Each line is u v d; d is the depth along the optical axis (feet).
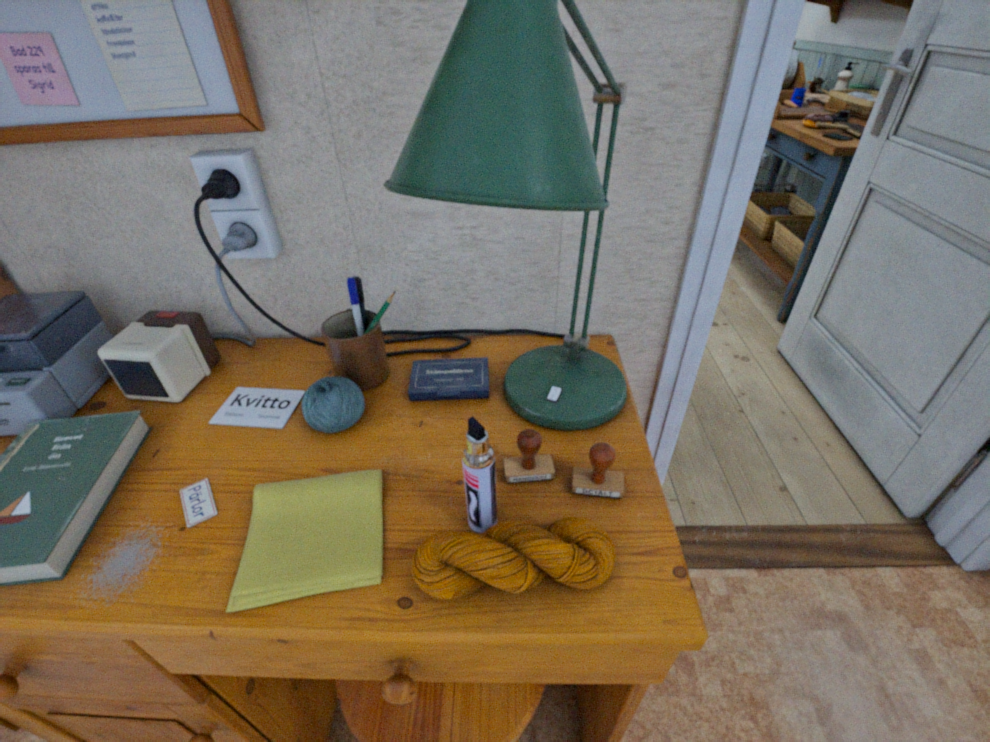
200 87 1.816
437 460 1.849
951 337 3.819
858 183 4.828
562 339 2.480
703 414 5.480
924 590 3.767
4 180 2.113
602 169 2.042
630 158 2.011
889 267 4.465
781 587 3.843
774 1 1.633
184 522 1.649
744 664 3.402
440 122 0.843
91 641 1.490
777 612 3.686
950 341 3.829
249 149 1.992
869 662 3.371
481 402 2.109
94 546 1.579
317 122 1.950
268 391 2.197
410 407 2.096
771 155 10.114
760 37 1.701
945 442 3.862
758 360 6.257
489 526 1.576
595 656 1.443
